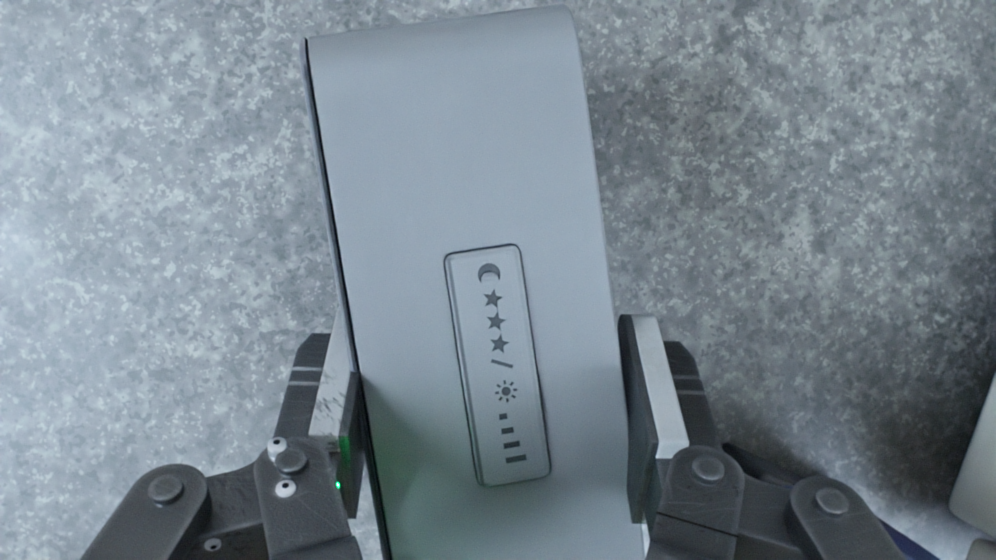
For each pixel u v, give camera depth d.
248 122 0.224
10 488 0.227
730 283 0.242
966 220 0.248
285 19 0.223
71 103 0.219
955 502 0.237
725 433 0.246
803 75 0.238
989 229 0.249
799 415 0.248
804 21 0.237
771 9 0.235
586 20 0.230
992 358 0.253
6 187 0.220
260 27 0.222
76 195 0.222
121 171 0.222
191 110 0.222
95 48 0.218
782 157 0.240
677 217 0.239
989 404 0.236
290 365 0.232
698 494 0.128
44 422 0.227
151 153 0.222
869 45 0.239
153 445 0.230
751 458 0.232
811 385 0.248
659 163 0.236
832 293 0.245
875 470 0.253
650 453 0.140
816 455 0.250
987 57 0.243
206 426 0.231
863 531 0.123
